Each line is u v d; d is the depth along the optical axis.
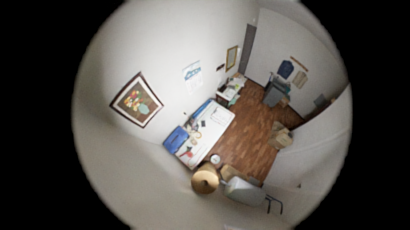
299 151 0.914
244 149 1.815
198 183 0.581
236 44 1.188
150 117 0.679
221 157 1.740
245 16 0.701
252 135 1.984
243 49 1.572
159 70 0.521
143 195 0.158
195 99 1.254
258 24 1.174
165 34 0.344
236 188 0.583
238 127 2.105
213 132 1.303
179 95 0.909
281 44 1.229
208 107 1.513
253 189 0.578
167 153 1.016
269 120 2.187
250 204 0.459
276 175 1.188
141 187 0.199
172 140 1.035
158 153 0.781
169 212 0.160
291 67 1.472
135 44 0.225
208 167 0.847
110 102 0.253
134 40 0.199
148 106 0.601
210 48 0.814
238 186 0.601
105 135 0.186
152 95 0.587
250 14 0.708
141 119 0.584
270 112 2.329
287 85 2.030
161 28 0.282
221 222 0.210
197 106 1.434
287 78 1.825
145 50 0.317
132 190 0.128
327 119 0.383
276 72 2.057
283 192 0.569
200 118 1.356
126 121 0.441
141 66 0.369
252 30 1.247
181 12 0.260
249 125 2.127
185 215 0.194
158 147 0.927
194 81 0.975
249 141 1.909
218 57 1.061
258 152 1.749
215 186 0.567
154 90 0.588
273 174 1.312
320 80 0.770
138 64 0.339
